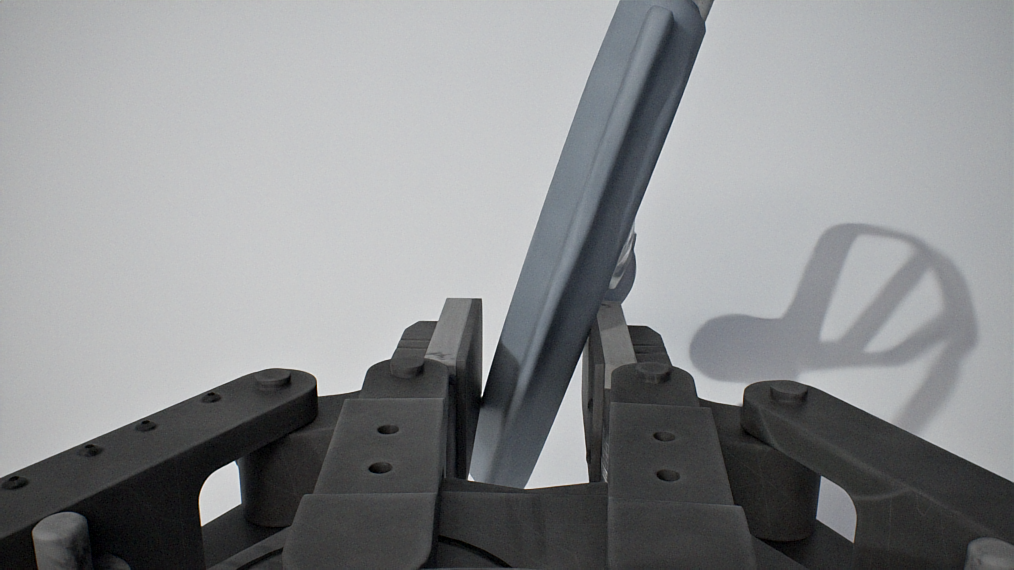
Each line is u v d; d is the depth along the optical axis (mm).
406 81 536
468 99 529
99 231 457
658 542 73
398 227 468
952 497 95
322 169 490
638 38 129
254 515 123
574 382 418
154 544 102
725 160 510
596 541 88
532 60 553
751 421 120
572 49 562
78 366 410
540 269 144
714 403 131
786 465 118
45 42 541
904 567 99
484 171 495
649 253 467
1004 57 580
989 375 432
